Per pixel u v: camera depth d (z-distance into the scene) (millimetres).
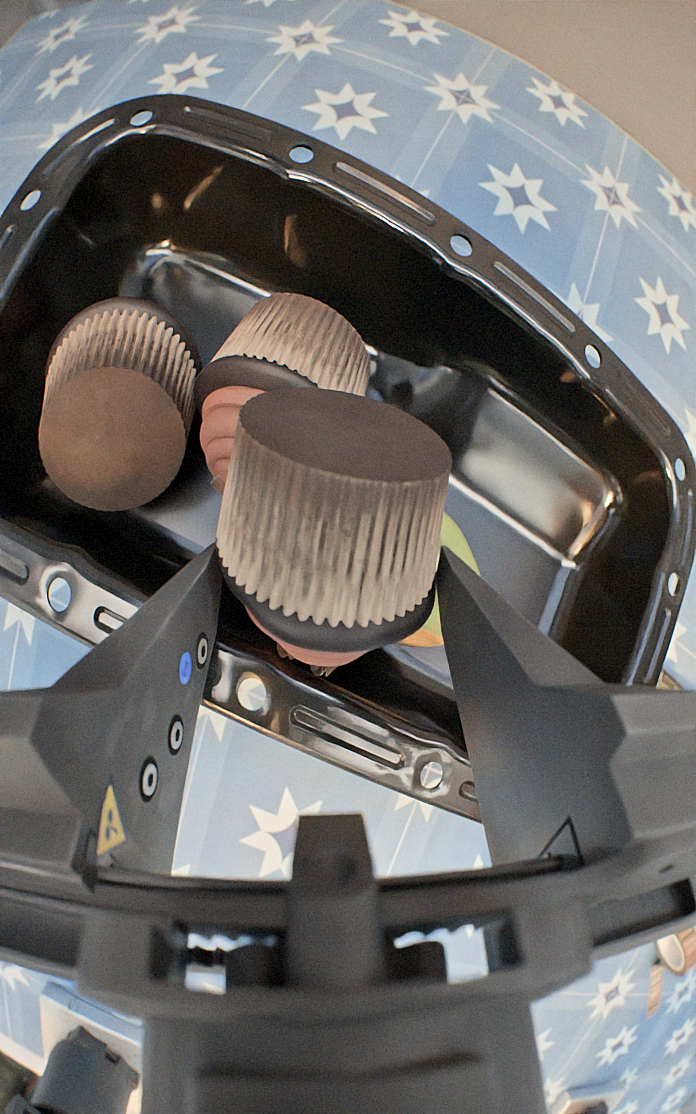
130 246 139
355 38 145
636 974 286
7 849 50
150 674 80
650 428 157
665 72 117
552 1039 280
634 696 60
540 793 80
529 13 122
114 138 85
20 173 123
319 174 109
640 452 168
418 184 174
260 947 50
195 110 91
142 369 110
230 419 126
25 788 51
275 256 153
